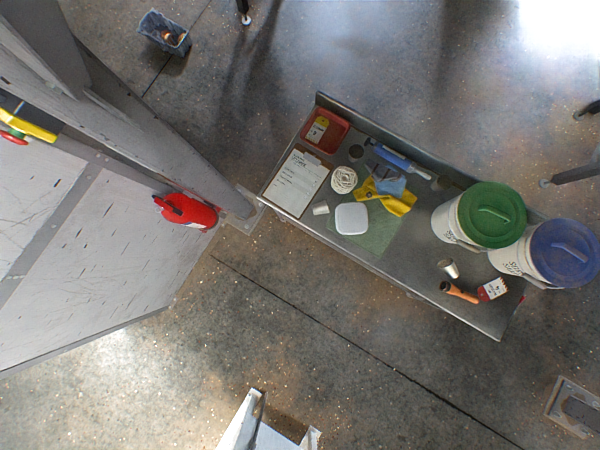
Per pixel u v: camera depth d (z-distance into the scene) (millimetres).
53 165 642
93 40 2139
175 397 1823
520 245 907
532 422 1807
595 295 1906
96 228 872
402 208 1093
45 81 419
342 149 1137
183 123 2058
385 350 1860
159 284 1541
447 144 2039
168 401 1820
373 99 2082
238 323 1881
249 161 2022
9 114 434
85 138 918
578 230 859
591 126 2055
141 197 989
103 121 539
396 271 1076
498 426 1803
